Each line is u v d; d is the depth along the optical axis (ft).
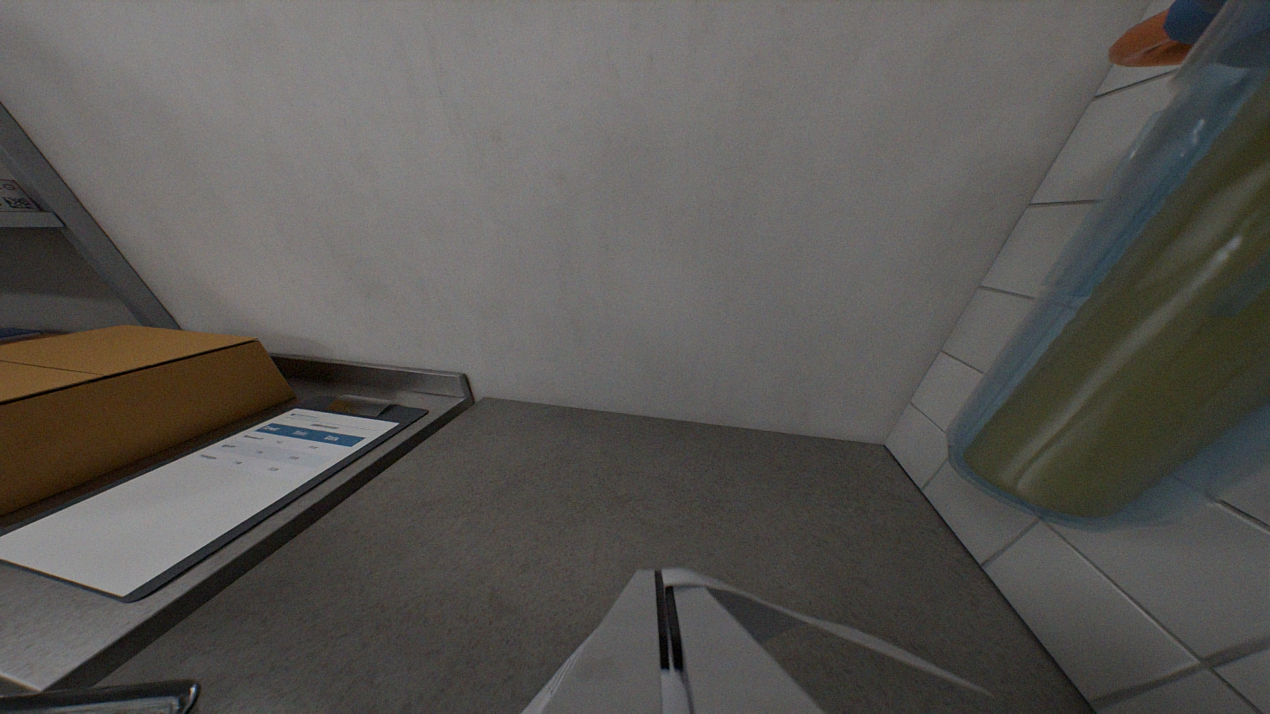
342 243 1.609
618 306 1.490
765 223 1.198
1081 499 0.530
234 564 1.007
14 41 1.406
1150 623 0.645
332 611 0.872
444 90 1.181
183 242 1.814
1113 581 0.710
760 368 1.510
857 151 1.041
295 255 1.706
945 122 0.967
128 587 0.912
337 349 2.021
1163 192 0.716
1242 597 0.547
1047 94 0.899
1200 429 0.436
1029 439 0.554
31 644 0.796
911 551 1.059
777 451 1.523
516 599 0.907
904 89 0.949
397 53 1.151
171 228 1.779
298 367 2.110
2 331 2.392
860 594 0.932
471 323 1.708
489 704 0.708
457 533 1.097
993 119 0.944
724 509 1.206
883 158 1.038
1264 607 0.526
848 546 1.073
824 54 0.944
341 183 1.447
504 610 0.880
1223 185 0.377
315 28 1.161
